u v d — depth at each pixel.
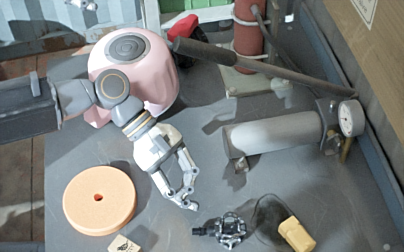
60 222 0.945
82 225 0.915
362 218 0.922
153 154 0.844
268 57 1.111
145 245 0.909
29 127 0.786
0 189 2.060
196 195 0.975
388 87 0.825
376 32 0.832
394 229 0.902
